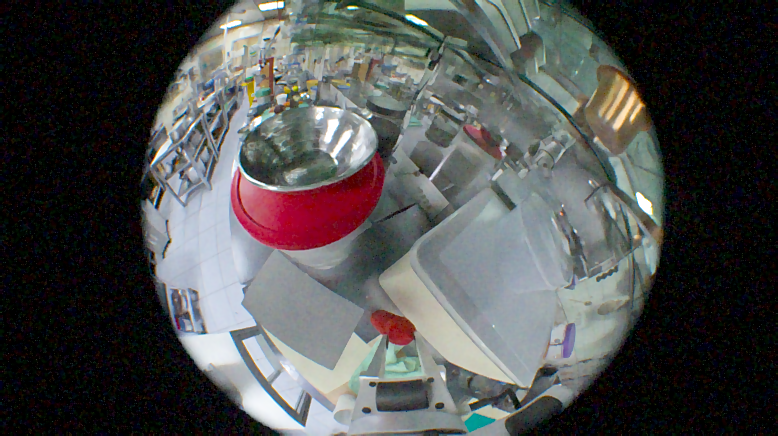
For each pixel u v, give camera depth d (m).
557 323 0.217
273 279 0.254
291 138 0.167
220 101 0.685
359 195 0.188
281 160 0.156
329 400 0.099
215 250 0.562
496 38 0.080
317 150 0.197
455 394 0.174
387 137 0.336
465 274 0.302
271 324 0.182
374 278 0.368
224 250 0.630
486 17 0.050
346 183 0.191
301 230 0.135
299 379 0.115
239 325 0.379
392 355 0.226
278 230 0.123
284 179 0.150
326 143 0.200
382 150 0.366
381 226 0.469
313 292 0.285
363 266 0.377
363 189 0.196
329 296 0.296
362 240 0.420
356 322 0.280
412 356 0.259
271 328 0.175
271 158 0.140
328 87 0.675
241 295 0.545
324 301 0.283
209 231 0.584
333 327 0.252
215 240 0.601
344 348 0.226
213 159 0.877
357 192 0.190
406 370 0.204
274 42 1.487
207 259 0.460
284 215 0.134
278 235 0.118
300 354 0.169
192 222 0.445
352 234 0.260
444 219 0.529
